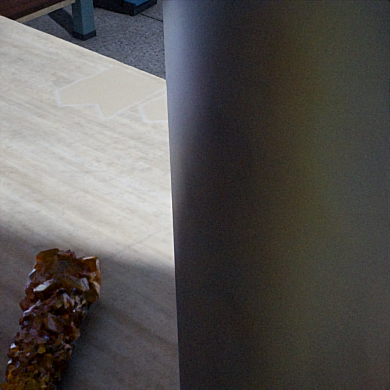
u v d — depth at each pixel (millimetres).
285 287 207
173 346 463
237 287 223
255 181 204
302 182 192
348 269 192
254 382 229
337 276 194
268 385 224
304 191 193
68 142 613
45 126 629
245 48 193
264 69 190
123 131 622
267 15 184
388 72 168
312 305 203
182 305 265
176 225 259
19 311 485
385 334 192
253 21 188
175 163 247
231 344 234
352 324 196
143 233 535
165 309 484
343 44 173
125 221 544
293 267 203
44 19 2970
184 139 233
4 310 486
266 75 190
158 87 667
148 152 601
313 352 208
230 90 202
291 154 192
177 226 257
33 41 730
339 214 188
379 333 193
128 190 569
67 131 624
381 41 167
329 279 196
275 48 186
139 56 2755
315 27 176
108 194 566
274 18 183
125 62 2727
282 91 188
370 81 171
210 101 212
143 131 621
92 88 668
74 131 623
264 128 196
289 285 206
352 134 179
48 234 536
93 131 623
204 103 215
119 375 448
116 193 566
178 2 218
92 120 634
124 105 648
